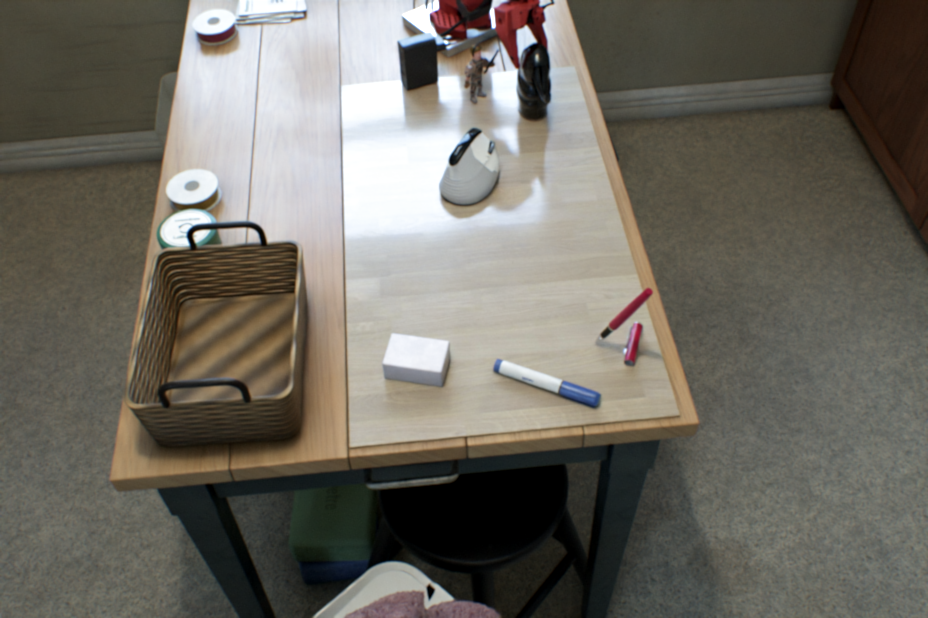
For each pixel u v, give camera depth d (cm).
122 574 180.2
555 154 142.0
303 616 173.6
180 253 118.2
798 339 212.1
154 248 132.1
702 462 192.1
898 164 228.6
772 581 175.1
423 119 148.6
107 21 228.1
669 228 236.5
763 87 261.4
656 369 115.1
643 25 243.3
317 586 177.4
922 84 214.8
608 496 129.6
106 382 210.6
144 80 242.0
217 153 145.2
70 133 252.6
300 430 111.3
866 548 178.7
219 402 102.3
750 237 233.5
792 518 183.3
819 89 263.3
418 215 134.3
